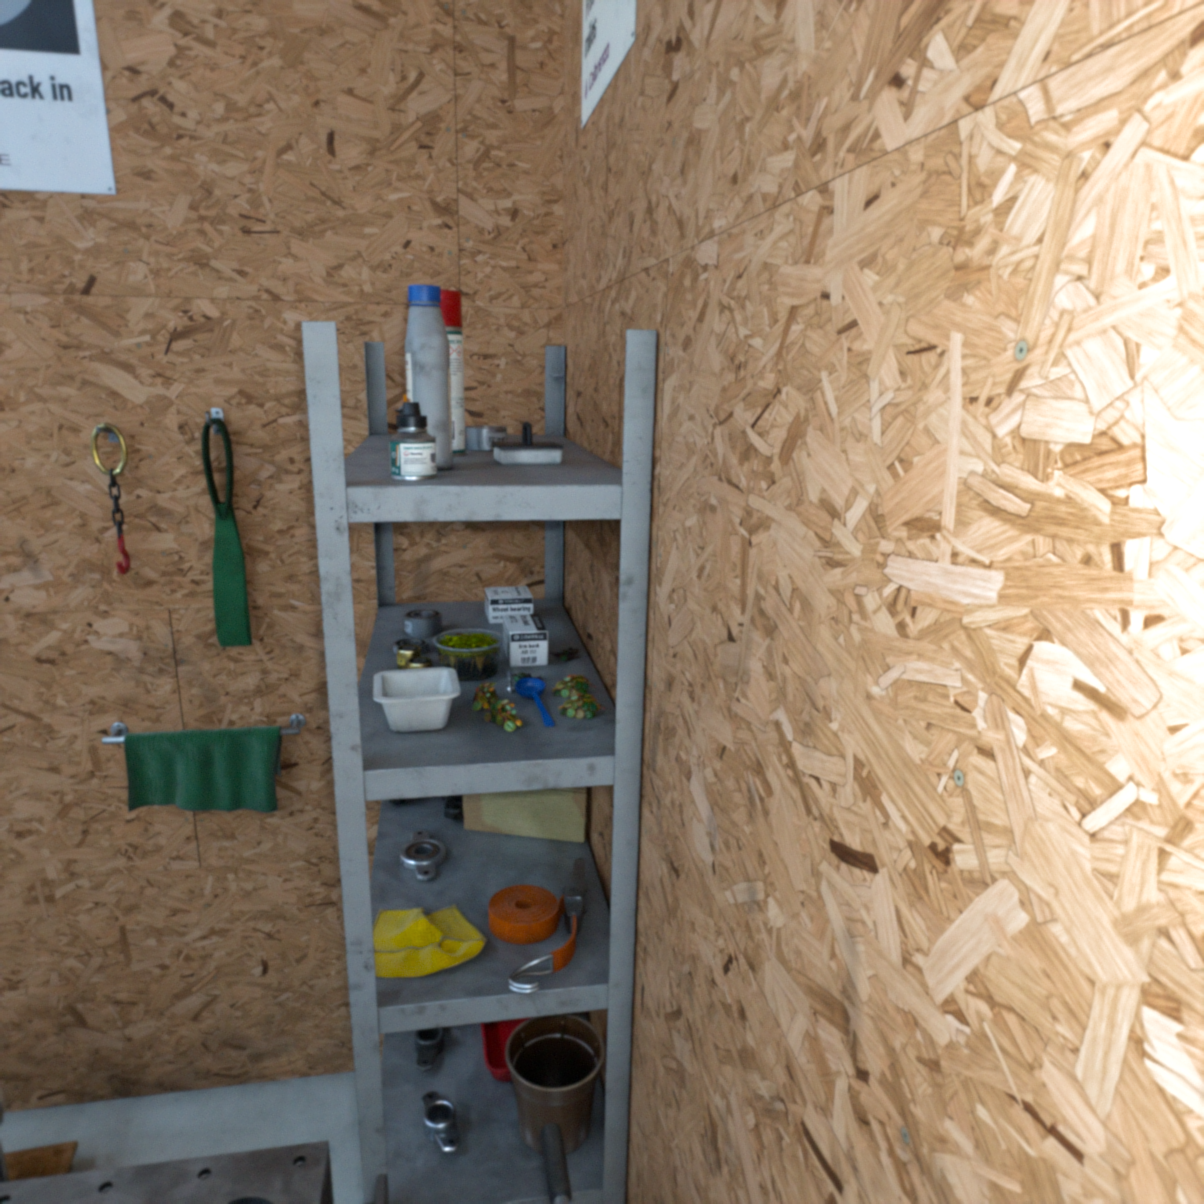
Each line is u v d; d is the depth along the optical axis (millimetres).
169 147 1561
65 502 1692
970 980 420
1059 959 357
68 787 1846
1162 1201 308
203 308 1641
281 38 1545
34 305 1592
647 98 1004
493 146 1651
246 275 1638
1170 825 300
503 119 1642
